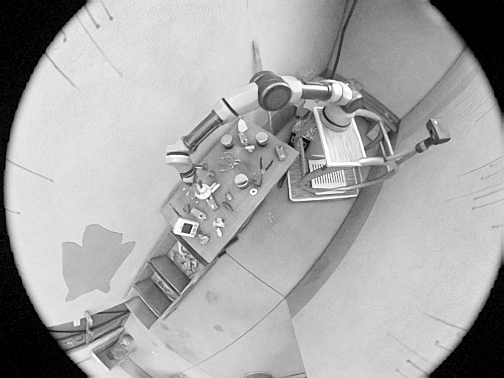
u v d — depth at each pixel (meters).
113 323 0.924
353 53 1.130
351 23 0.768
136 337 1.182
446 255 0.244
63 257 0.242
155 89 0.386
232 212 0.832
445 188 0.399
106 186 0.424
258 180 0.829
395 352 0.149
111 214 0.508
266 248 1.545
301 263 1.487
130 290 0.911
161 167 0.673
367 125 1.845
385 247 0.696
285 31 0.596
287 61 0.877
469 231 0.159
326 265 1.229
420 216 0.534
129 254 0.772
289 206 1.637
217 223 0.792
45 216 0.149
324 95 0.464
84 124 0.225
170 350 1.170
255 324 1.327
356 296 0.626
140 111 0.395
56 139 0.144
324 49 1.120
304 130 0.956
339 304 0.692
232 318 1.355
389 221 0.809
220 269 1.509
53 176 0.170
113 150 0.383
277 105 0.418
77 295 0.312
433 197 0.481
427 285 0.260
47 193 0.154
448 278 0.173
